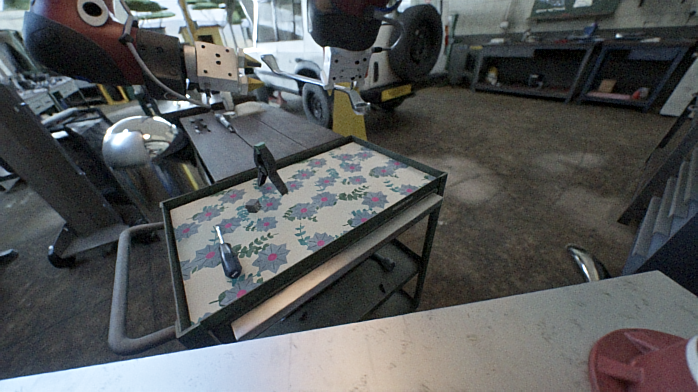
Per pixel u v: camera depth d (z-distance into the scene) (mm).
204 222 593
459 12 5152
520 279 1314
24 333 1240
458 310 339
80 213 1638
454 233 1640
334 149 916
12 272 1608
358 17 294
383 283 860
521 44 4010
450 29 5067
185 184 1287
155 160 1144
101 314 1305
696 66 2836
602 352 276
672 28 3180
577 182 2044
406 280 844
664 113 3164
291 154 893
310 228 548
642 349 273
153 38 351
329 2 295
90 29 313
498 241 1553
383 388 270
